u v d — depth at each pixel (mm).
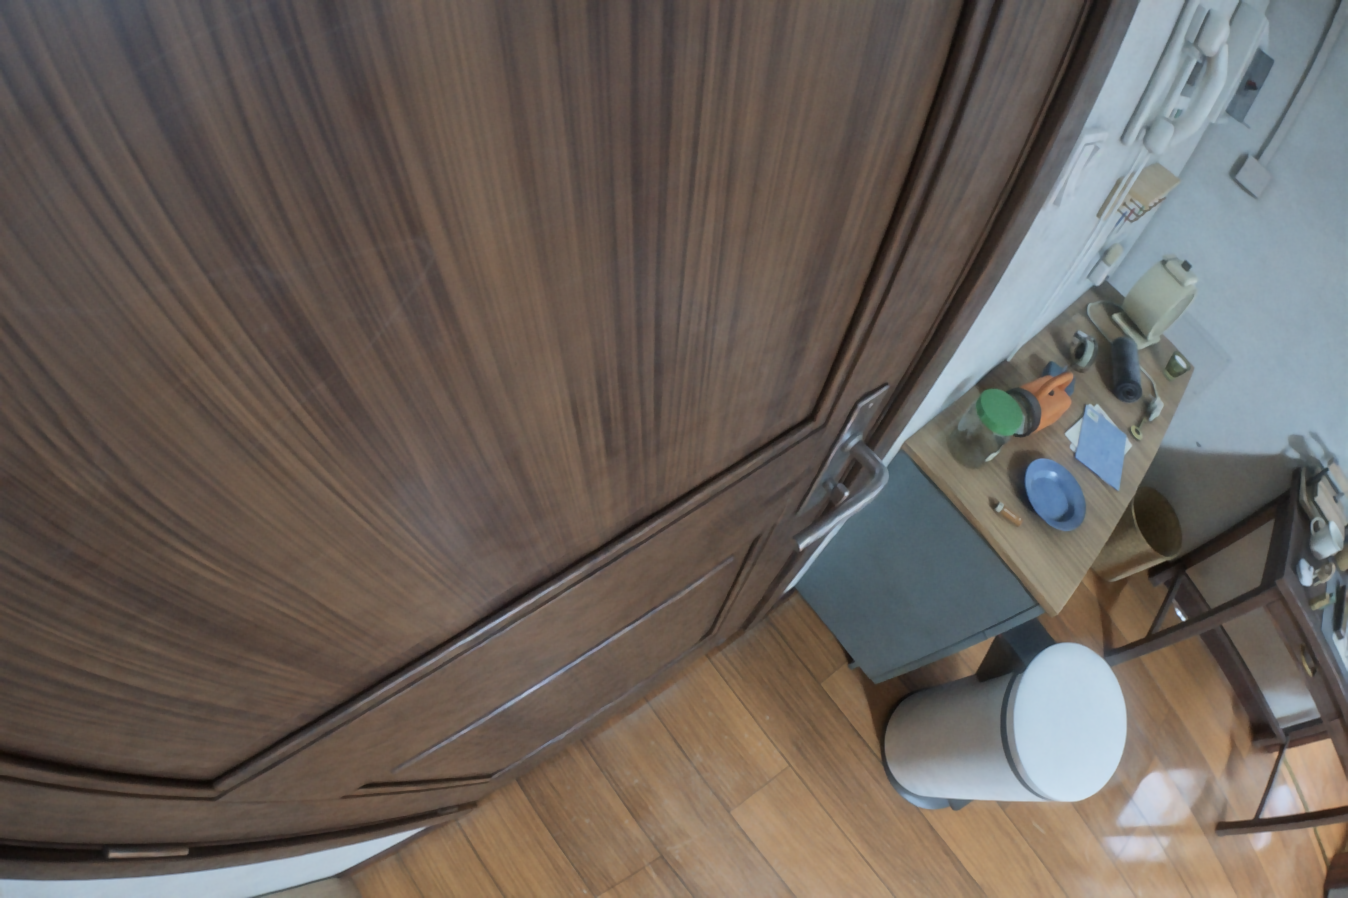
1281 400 843
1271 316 786
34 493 81
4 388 61
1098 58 190
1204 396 1093
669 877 1096
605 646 603
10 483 73
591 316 183
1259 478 989
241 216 85
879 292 309
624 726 1284
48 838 153
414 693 347
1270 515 940
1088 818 1095
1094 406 820
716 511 439
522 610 355
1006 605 727
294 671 232
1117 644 1362
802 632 1411
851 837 1138
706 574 645
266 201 86
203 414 111
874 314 334
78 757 157
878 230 266
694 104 133
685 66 121
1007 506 709
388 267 120
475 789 959
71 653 117
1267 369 857
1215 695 1230
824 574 1220
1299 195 552
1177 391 865
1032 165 269
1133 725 1221
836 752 1250
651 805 1186
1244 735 1132
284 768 307
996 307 521
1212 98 248
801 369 331
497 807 1167
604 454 264
